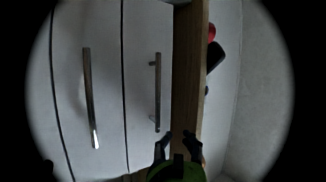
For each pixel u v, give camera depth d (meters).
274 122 1.284
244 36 1.539
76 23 0.189
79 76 0.206
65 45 0.187
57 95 0.193
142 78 0.266
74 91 0.206
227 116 1.700
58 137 0.201
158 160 0.183
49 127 0.191
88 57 0.173
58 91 0.193
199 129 0.344
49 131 0.192
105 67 0.226
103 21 0.210
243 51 1.580
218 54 0.285
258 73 1.434
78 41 0.196
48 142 0.192
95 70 0.218
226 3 1.340
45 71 0.177
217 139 1.672
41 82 0.177
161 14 0.263
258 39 1.382
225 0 1.324
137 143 0.286
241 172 1.663
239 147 1.709
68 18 0.181
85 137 0.226
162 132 0.318
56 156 0.202
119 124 0.257
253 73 1.491
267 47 1.299
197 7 0.295
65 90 0.198
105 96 0.234
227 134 1.796
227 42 1.441
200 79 0.313
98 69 0.220
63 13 0.175
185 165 0.164
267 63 1.325
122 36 0.233
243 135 1.654
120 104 0.251
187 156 0.378
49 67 0.180
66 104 0.202
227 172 1.889
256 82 1.466
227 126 1.751
